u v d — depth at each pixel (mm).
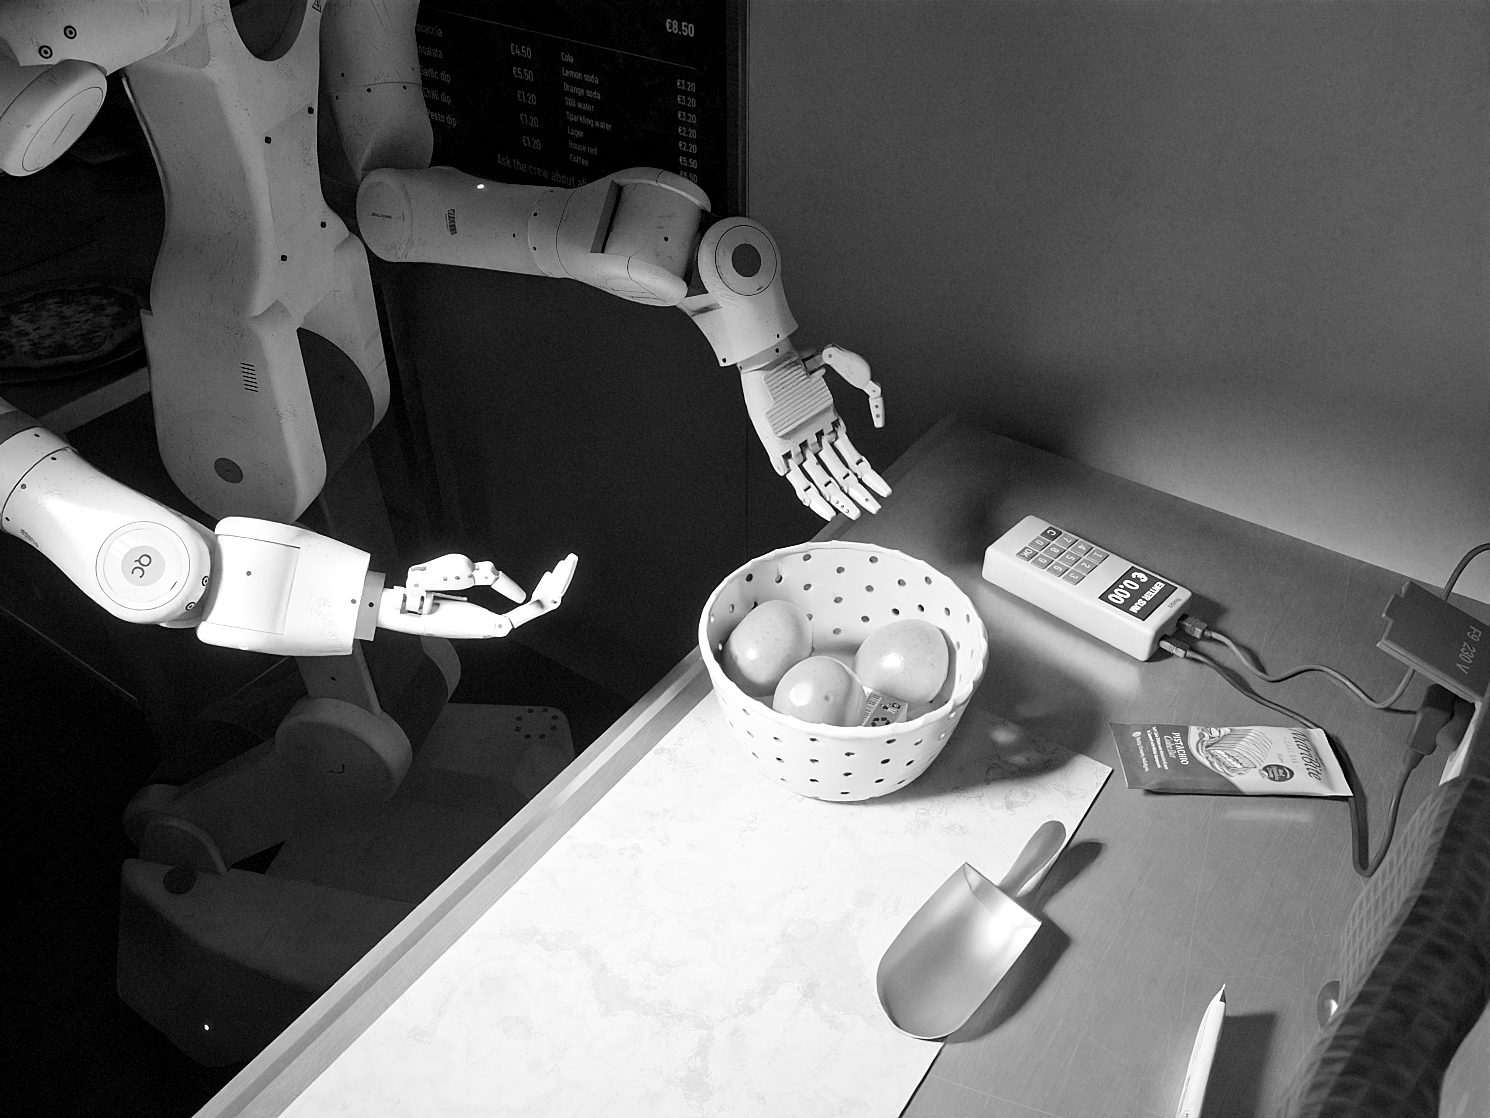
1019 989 910
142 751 2291
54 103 799
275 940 1541
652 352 1846
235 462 1184
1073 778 1065
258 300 1081
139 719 2354
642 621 2229
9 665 2469
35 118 796
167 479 2492
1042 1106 841
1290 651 1195
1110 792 1056
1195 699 1144
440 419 2266
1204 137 1224
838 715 966
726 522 1951
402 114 1190
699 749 1090
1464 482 1253
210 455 1186
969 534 1338
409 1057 864
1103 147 1288
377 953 925
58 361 1671
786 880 981
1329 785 1038
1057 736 1107
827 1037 876
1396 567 1343
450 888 971
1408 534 1315
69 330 1746
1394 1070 403
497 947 933
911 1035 870
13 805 2190
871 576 1132
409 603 936
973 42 1310
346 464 1291
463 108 1784
